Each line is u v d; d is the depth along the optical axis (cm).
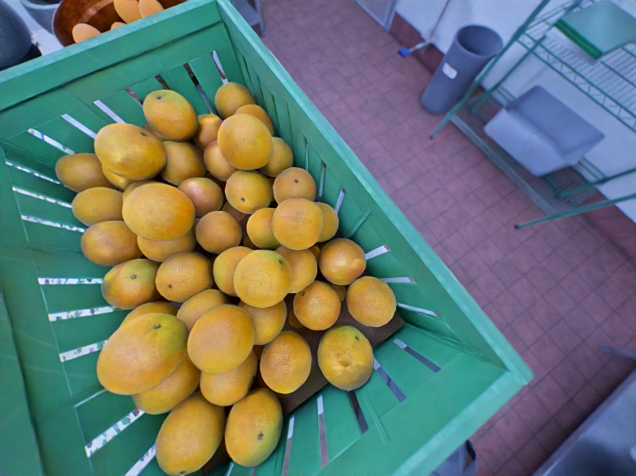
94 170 30.0
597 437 84.3
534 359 109.2
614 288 119.3
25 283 20.4
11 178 24.9
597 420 85.9
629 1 83.9
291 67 165.5
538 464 97.2
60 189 30.3
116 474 18.5
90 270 27.3
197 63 30.8
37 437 15.7
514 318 114.7
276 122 34.2
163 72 29.5
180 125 27.1
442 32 144.0
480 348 16.7
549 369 107.9
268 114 33.5
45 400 17.1
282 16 182.0
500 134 113.8
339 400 24.4
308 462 18.8
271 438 21.2
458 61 118.7
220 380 21.7
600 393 105.1
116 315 27.1
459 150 144.6
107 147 22.9
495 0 114.9
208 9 26.2
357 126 149.9
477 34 122.4
